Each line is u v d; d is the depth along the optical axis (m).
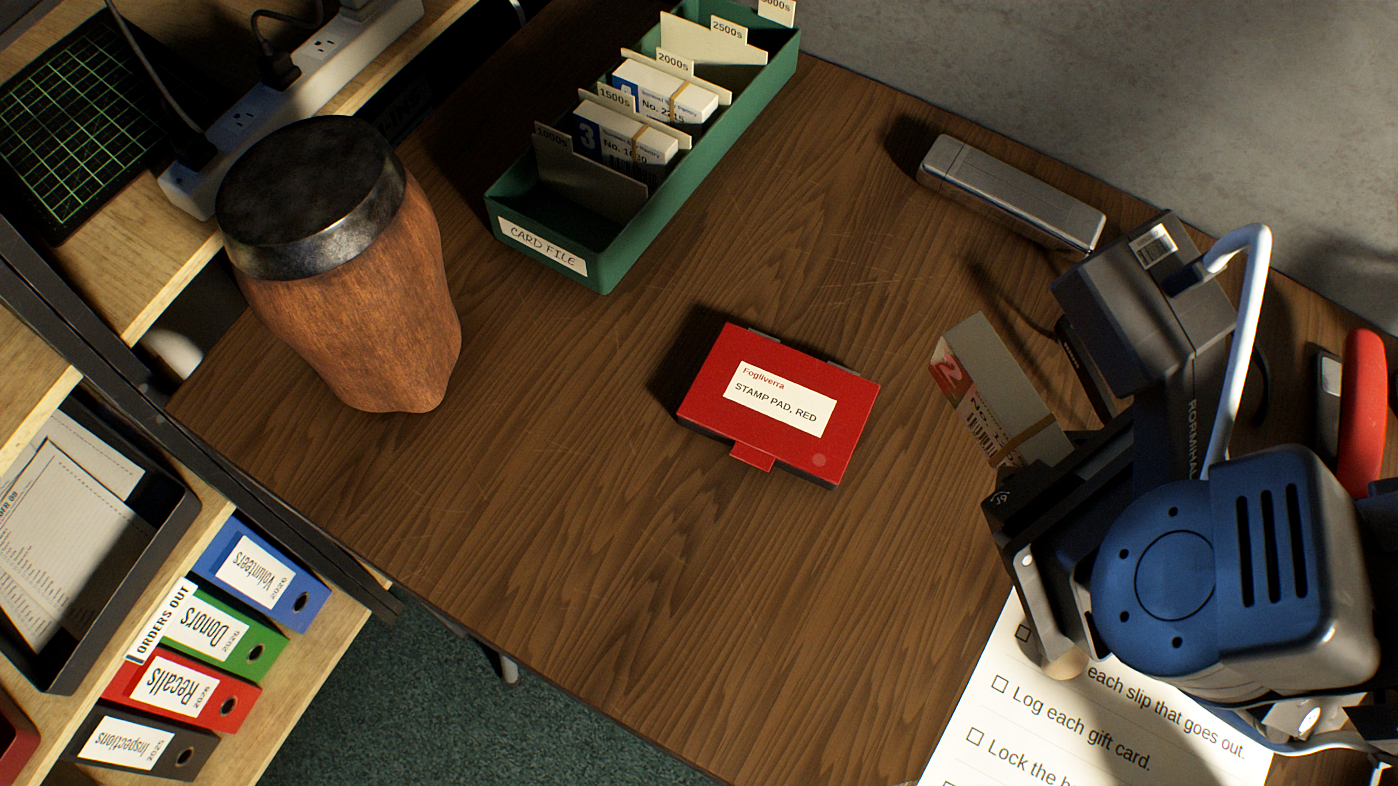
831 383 0.578
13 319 0.574
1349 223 0.609
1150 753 0.476
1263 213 0.654
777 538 0.543
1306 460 0.188
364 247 0.451
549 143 0.617
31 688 0.695
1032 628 0.325
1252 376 0.610
